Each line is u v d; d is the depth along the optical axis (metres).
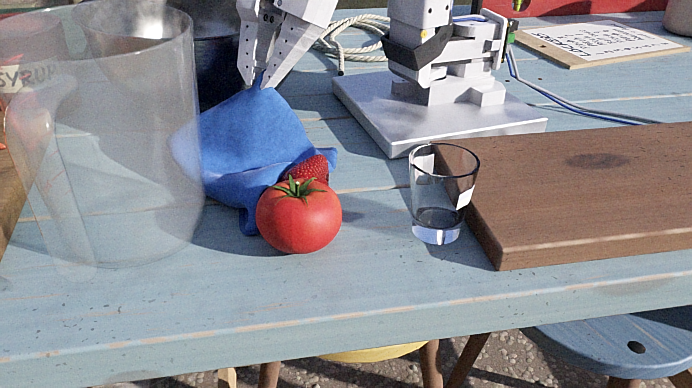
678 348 0.727
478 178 0.429
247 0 0.408
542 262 0.368
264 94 0.431
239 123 0.440
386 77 0.610
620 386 0.744
